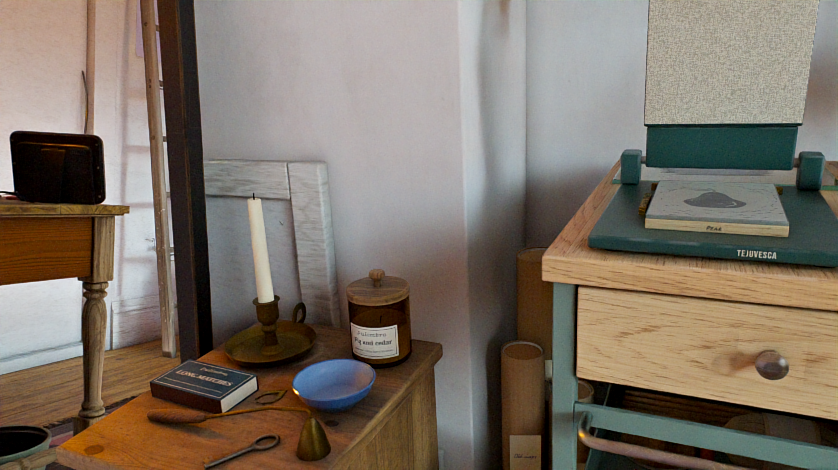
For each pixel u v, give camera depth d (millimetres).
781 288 468
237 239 1011
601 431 885
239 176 957
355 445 660
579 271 527
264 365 812
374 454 735
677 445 883
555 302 552
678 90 656
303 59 885
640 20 980
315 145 915
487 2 867
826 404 481
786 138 637
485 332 960
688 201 573
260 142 954
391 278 840
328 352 859
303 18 868
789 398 490
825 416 483
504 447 958
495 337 1010
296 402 739
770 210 531
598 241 529
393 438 779
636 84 1006
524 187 1111
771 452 511
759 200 564
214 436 681
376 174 886
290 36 884
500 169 974
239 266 1024
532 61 1063
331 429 682
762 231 505
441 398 943
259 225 814
